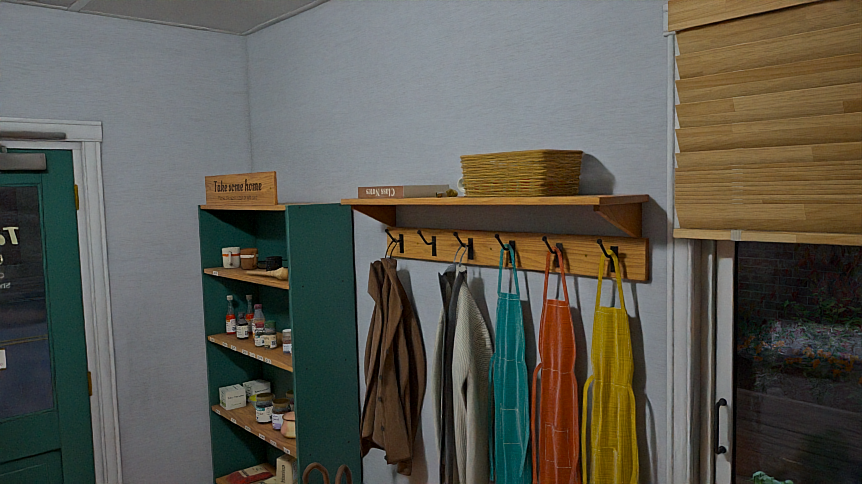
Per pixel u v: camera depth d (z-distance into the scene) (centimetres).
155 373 298.8
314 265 250.8
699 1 144.4
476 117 208.0
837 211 129.5
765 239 139.3
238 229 316.8
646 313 168.1
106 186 281.6
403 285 242.2
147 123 291.7
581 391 185.3
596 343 175.4
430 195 210.3
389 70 239.0
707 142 149.0
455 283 203.8
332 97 268.0
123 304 288.3
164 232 298.8
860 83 124.5
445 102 218.1
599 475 175.4
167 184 298.7
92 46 275.6
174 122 299.6
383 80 242.1
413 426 241.2
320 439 256.0
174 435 305.8
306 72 281.4
